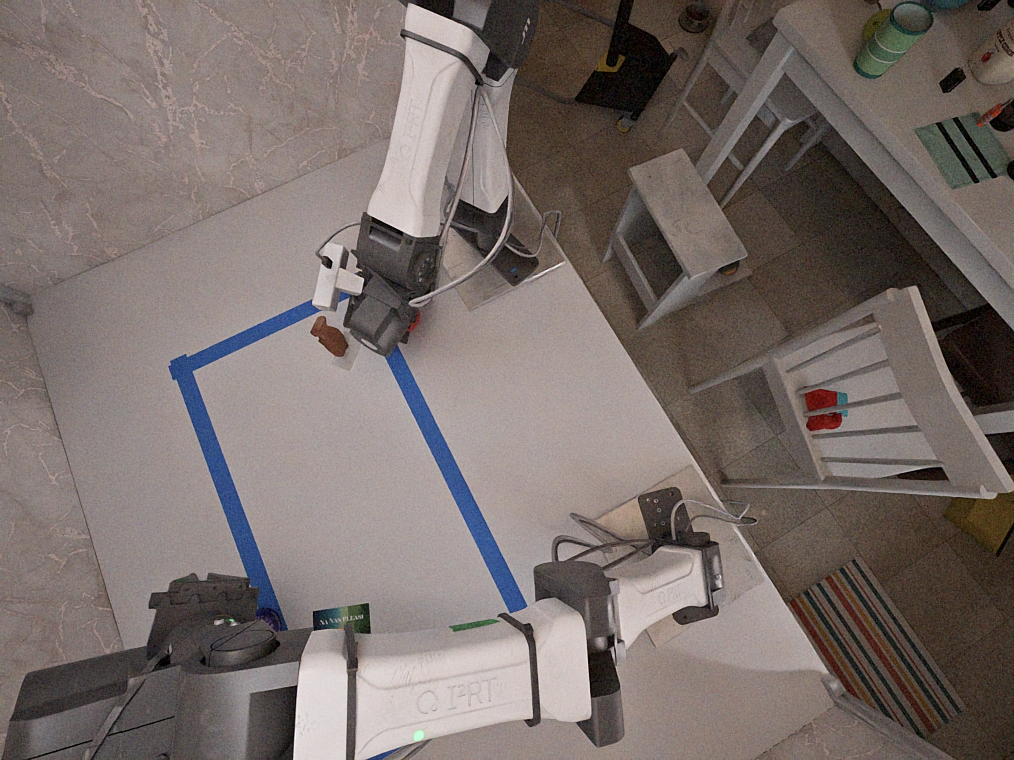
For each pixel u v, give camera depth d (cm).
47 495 63.5
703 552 48.5
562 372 72.0
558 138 183.5
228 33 56.3
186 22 53.3
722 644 62.5
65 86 53.0
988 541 141.3
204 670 21.4
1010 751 131.6
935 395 70.1
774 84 118.3
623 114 186.2
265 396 71.4
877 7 102.5
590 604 27.5
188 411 70.9
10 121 53.5
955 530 146.3
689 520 64.4
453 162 81.6
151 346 73.5
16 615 52.8
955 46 99.7
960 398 67.8
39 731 20.2
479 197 58.6
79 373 72.5
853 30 100.9
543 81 190.4
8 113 52.7
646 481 67.9
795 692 61.1
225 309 75.0
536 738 60.0
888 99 96.4
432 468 68.5
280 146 73.8
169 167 67.8
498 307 74.8
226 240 78.1
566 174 179.4
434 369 72.3
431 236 45.0
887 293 75.1
